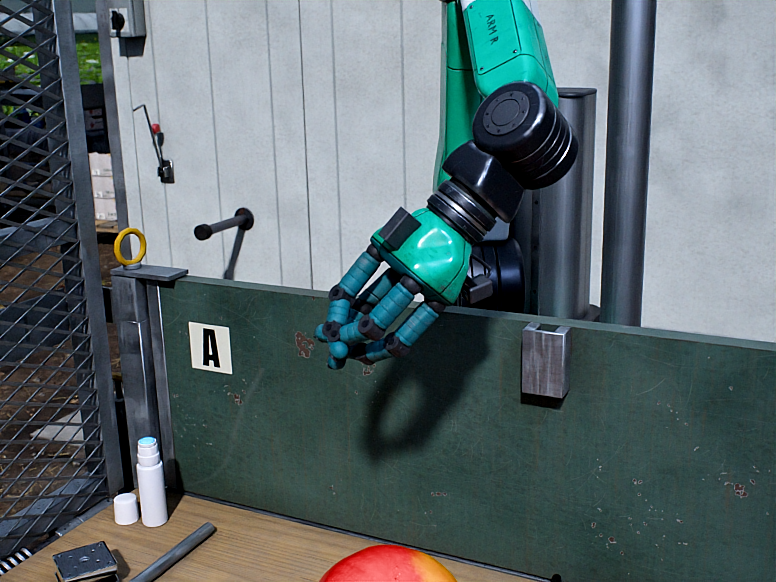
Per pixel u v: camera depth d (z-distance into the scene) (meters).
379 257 0.823
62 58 1.107
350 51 2.424
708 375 0.904
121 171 2.875
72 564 1.047
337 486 1.146
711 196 2.021
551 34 2.090
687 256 2.076
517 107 0.779
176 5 2.632
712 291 2.071
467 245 0.800
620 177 1.127
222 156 2.691
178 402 1.231
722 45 1.935
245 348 1.156
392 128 2.425
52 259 4.964
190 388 1.215
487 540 1.067
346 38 2.420
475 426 1.036
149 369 1.234
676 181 2.046
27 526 1.136
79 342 1.208
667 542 0.967
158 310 1.205
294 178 2.599
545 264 1.222
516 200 0.814
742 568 0.938
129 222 2.915
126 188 2.885
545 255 1.219
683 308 2.109
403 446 1.087
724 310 2.069
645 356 0.928
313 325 1.101
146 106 2.770
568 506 1.009
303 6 2.453
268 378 1.152
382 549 0.837
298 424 1.149
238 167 2.676
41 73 1.087
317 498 1.165
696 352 0.904
